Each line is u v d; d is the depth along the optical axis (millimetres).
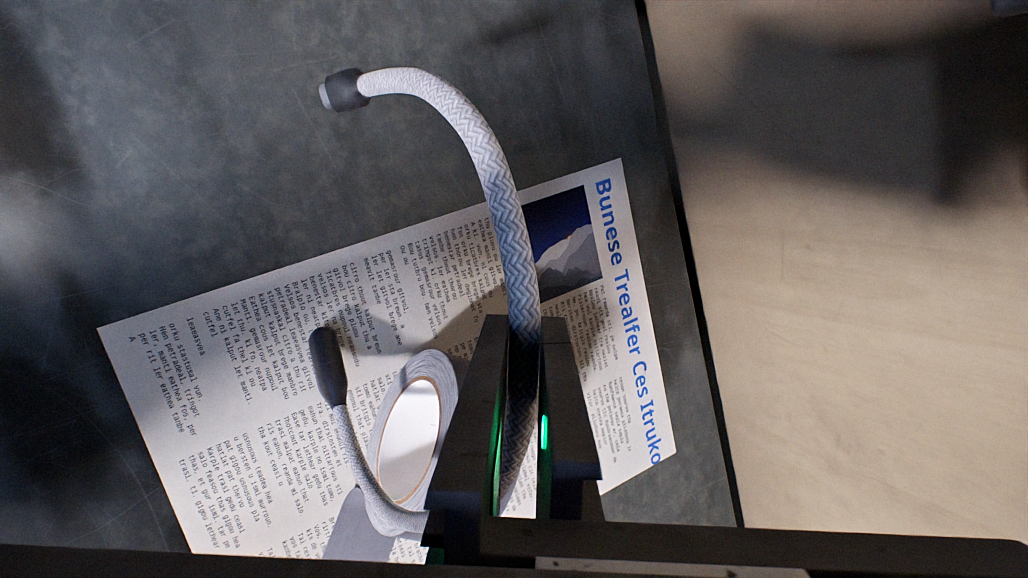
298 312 288
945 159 260
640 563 60
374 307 303
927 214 274
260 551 295
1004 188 247
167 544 278
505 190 128
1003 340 267
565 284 349
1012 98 234
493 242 326
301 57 275
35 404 250
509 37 316
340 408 270
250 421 285
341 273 294
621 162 354
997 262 258
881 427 332
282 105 275
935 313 287
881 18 262
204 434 278
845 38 277
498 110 319
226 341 276
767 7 302
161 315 264
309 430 297
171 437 272
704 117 356
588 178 346
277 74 272
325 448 302
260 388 285
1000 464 286
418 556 331
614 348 369
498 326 127
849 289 319
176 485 275
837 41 280
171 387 269
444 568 51
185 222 264
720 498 425
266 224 278
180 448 274
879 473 343
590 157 346
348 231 294
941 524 323
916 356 302
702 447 412
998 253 256
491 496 82
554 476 67
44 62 237
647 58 376
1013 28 226
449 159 311
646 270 373
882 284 303
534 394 134
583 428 76
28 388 248
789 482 403
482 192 321
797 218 329
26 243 241
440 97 142
